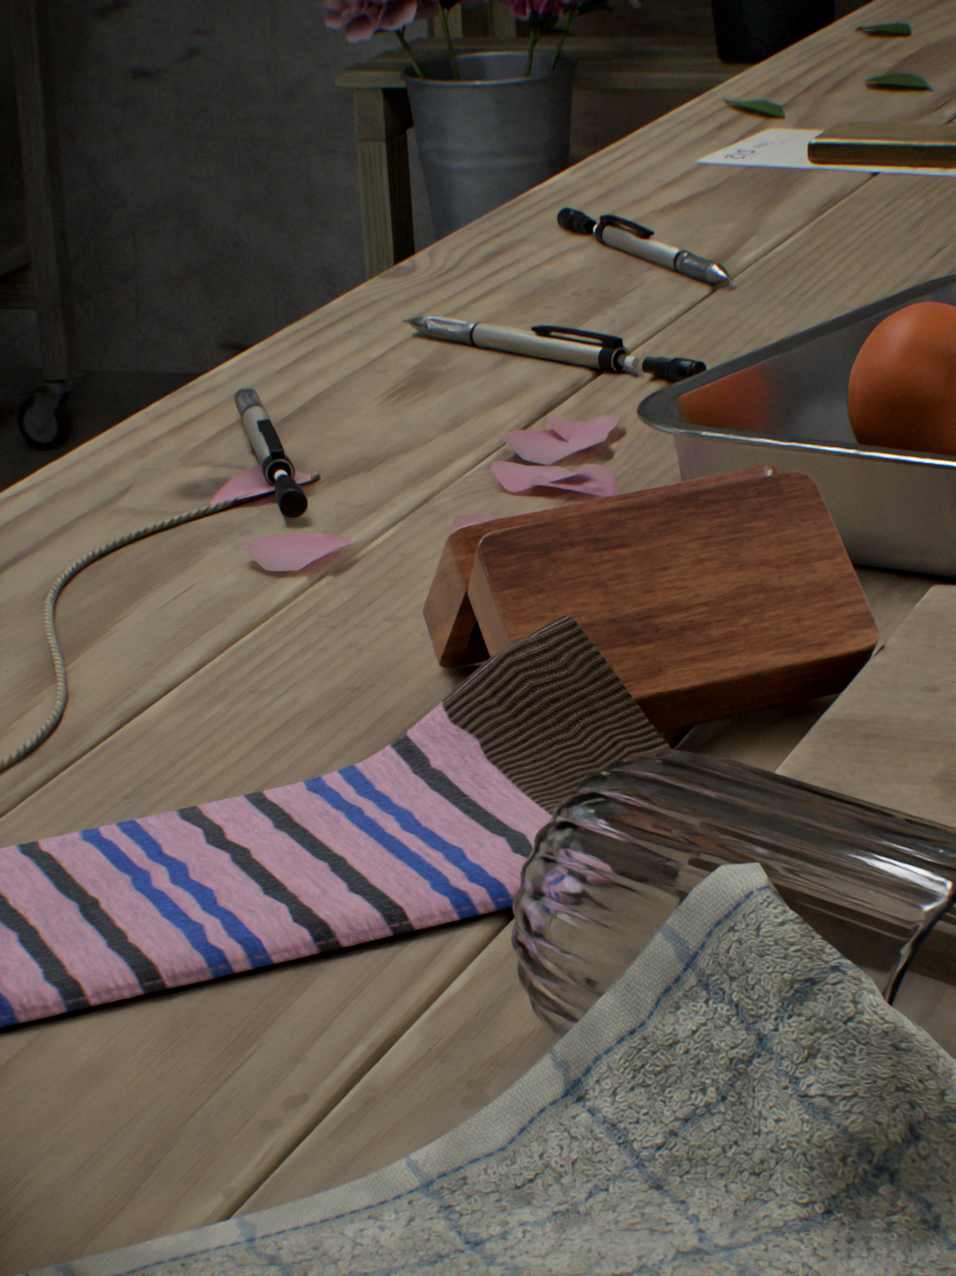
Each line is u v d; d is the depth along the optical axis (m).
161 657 0.929
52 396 4.537
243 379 1.209
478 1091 0.671
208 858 0.776
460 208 3.770
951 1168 0.567
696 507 0.856
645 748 0.809
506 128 3.717
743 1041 0.592
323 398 1.177
